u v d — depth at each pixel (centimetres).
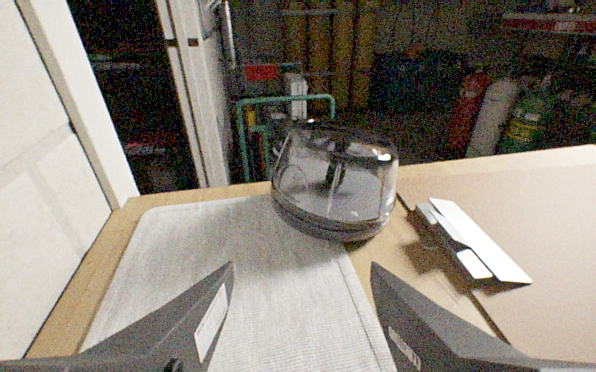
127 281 23.3
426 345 7.6
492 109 183.6
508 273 22.5
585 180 35.3
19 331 18.9
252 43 315.7
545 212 30.0
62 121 25.7
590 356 17.8
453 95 339.2
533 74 402.9
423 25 340.2
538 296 21.5
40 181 22.5
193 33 112.1
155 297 21.9
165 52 120.0
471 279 22.4
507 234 27.3
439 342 7.1
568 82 369.0
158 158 164.5
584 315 20.1
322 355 18.1
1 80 19.7
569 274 23.1
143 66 125.3
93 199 29.1
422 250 26.1
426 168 39.1
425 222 28.6
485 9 344.0
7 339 18.0
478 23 339.5
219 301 10.2
